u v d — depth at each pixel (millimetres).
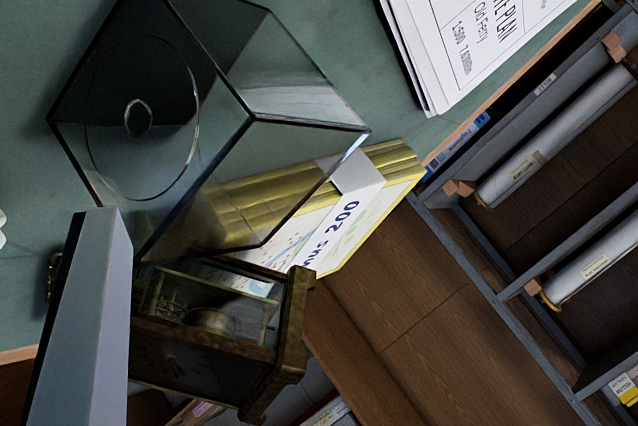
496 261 2268
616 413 2123
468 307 2376
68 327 67
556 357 2220
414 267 2479
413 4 330
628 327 2099
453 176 1976
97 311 68
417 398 2488
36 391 61
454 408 2414
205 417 2690
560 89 1906
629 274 2093
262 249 430
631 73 1908
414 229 2474
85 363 63
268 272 374
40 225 312
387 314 2542
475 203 2350
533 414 2265
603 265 1807
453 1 354
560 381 1816
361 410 2213
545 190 2223
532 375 2264
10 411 2695
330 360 2294
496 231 2314
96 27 230
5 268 323
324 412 2317
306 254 500
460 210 2328
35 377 64
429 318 2454
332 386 2649
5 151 253
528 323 2267
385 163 485
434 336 2446
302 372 338
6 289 340
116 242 78
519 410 2290
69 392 61
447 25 374
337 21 324
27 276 343
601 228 2039
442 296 2426
